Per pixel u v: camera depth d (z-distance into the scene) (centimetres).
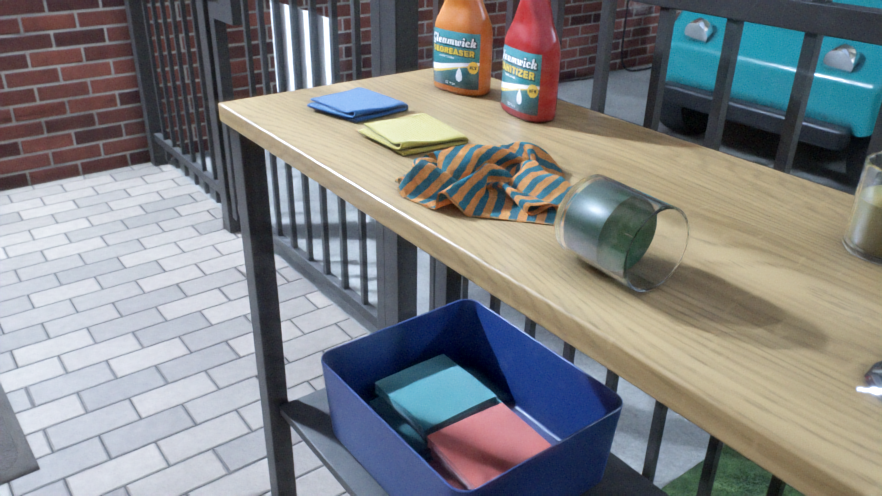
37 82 298.6
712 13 98.8
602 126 107.7
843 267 70.4
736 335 59.8
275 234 244.9
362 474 123.8
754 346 58.4
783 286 67.0
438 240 75.2
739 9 95.6
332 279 219.1
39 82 299.0
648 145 100.7
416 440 125.0
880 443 48.7
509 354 138.2
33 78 297.2
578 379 124.7
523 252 72.0
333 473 125.5
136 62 314.2
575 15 466.2
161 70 296.9
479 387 131.6
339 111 108.9
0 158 300.8
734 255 72.2
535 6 103.2
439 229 76.2
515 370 137.7
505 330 137.7
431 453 121.6
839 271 69.7
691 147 100.2
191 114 341.6
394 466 113.4
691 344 58.5
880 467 46.7
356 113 106.1
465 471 113.3
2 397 188.6
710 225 78.3
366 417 116.2
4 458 169.5
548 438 131.8
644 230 68.0
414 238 78.8
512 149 91.0
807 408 51.8
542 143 100.6
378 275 192.4
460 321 144.9
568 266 69.6
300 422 135.0
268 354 133.2
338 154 95.4
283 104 114.7
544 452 106.5
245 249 125.4
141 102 324.2
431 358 139.1
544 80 105.2
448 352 145.8
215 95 251.6
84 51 304.7
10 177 305.7
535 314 65.8
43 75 299.0
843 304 64.4
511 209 80.6
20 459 169.3
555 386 129.7
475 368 147.8
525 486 107.5
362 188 85.6
